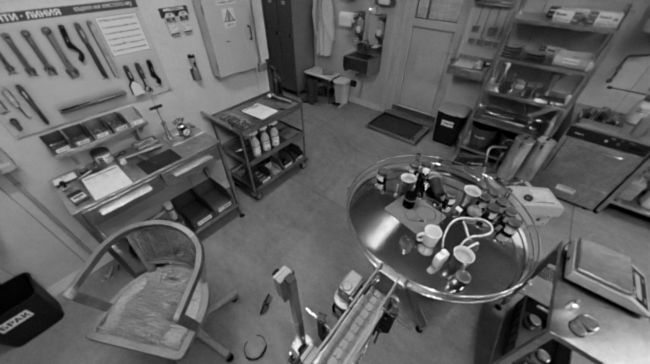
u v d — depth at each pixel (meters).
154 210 2.399
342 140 3.718
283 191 2.929
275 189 2.952
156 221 1.443
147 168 1.793
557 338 1.082
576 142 2.462
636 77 2.427
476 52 3.115
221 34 2.073
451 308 1.982
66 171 1.774
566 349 1.463
